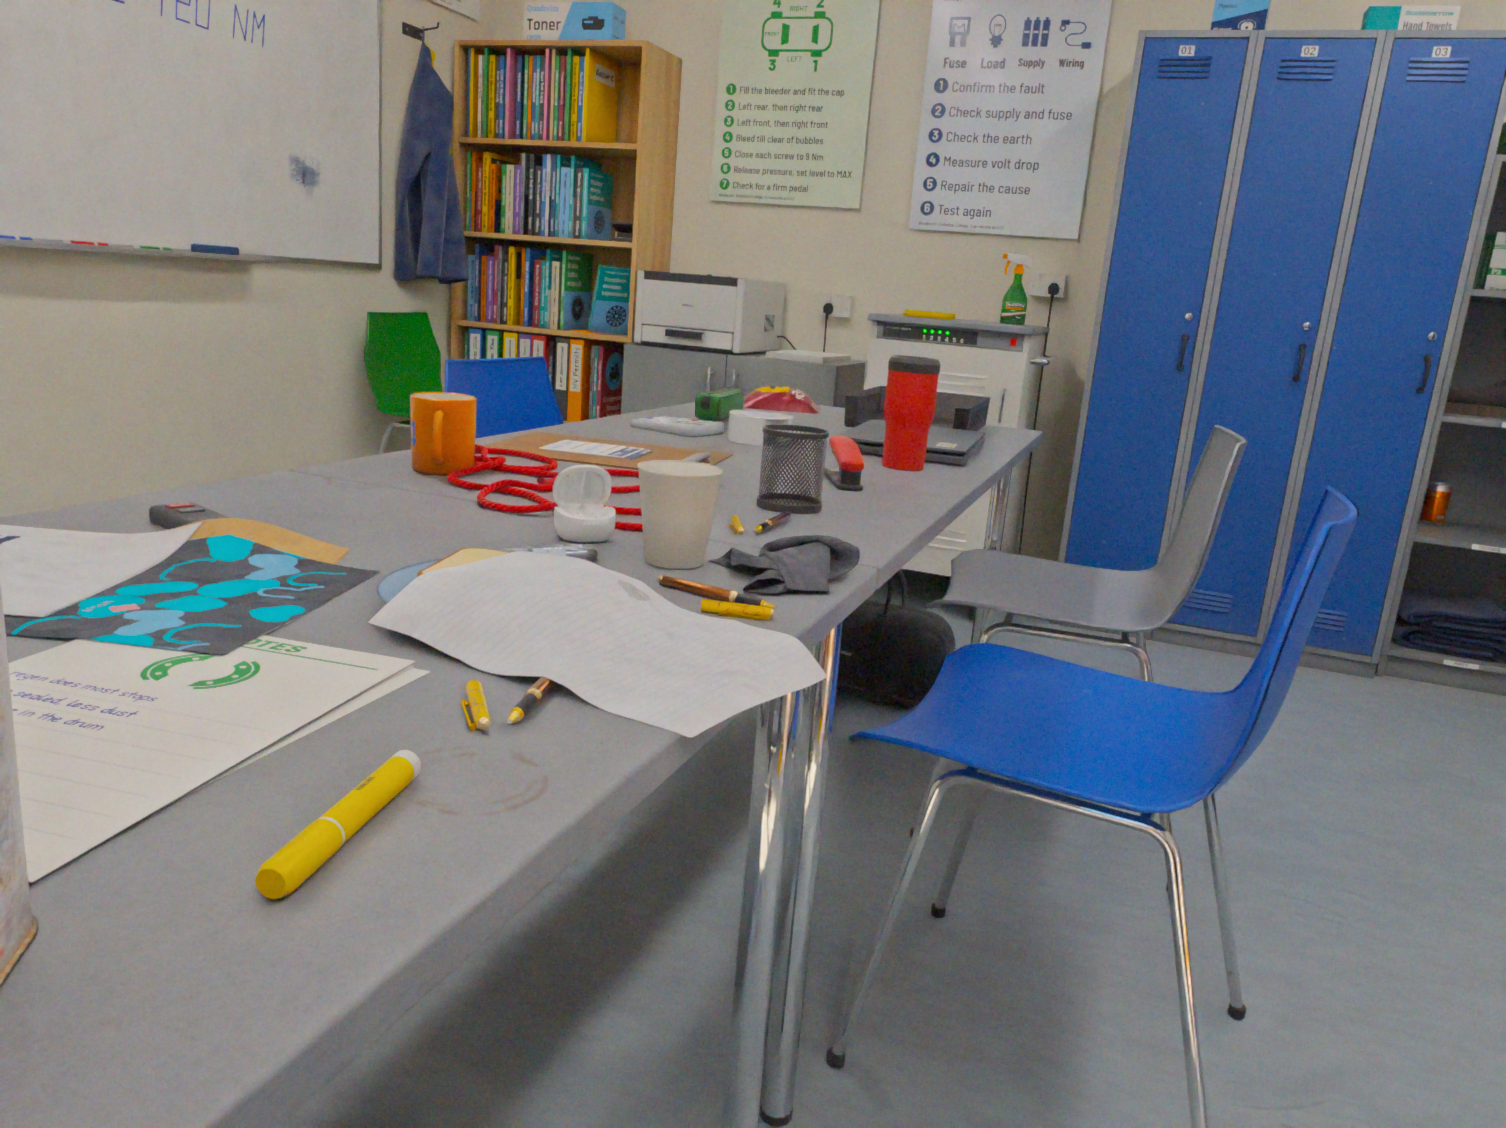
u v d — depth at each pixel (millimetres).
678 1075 1413
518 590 795
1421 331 3068
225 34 3175
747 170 4099
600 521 1089
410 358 4056
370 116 3775
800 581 981
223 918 438
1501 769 2670
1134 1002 1642
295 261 3554
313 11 3466
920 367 1683
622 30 4065
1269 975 1739
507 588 797
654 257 4157
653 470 1055
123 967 404
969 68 3756
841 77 3912
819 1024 1534
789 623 887
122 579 850
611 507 1124
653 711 682
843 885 1900
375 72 3764
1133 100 3207
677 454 1686
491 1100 1345
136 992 391
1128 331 3337
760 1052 1167
